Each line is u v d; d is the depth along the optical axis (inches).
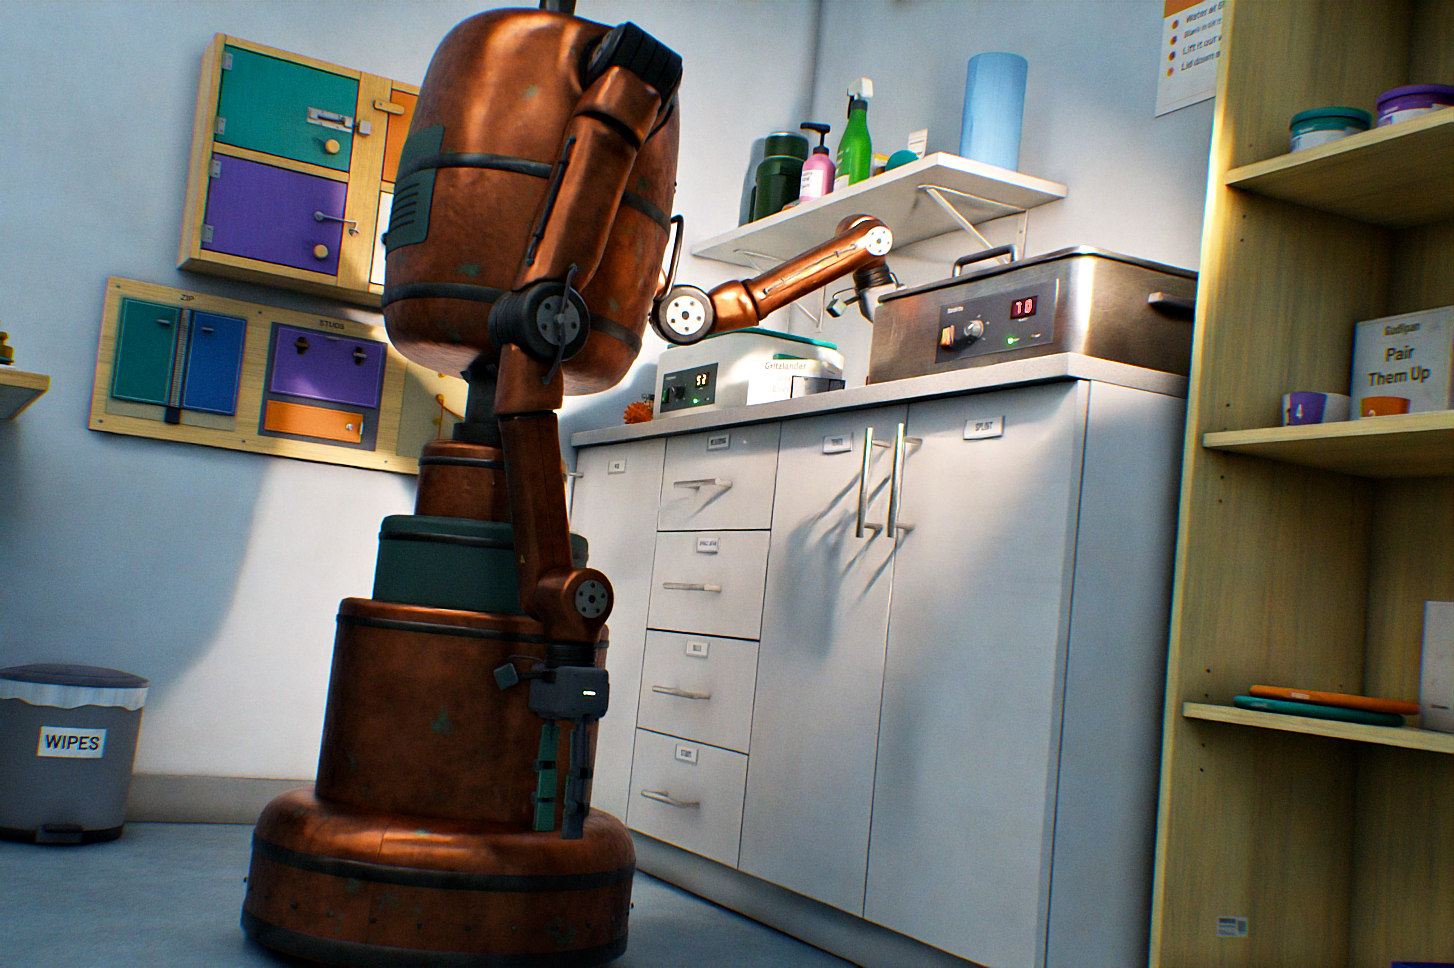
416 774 80.25
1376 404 78.87
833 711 96.92
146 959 79.13
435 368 91.26
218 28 126.74
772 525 106.58
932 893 86.00
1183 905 80.48
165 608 123.51
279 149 122.65
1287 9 85.52
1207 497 82.14
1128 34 112.18
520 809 81.33
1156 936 79.94
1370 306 87.82
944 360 94.39
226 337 125.05
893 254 135.09
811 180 129.58
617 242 84.52
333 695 84.33
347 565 129.96
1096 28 115.36
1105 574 81.14
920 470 92.04
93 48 122.53
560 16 84.91
